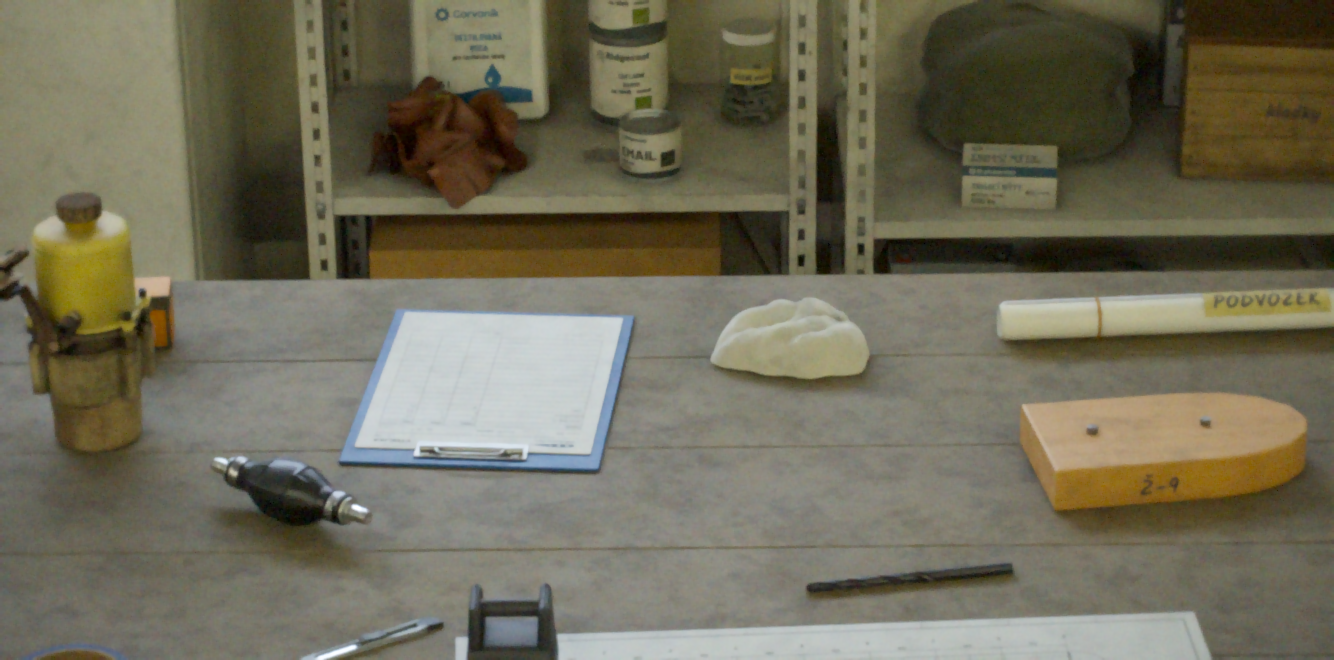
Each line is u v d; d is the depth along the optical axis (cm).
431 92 473.6
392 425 312.0
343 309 336.0
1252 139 468.5
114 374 305.8
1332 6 473.4
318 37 454.3
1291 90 464.9
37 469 306.1
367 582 286.9
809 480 302.5
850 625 279.4
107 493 301.8
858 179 457.1
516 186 467.0
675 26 501.3
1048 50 471.0
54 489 302.6
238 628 280.3
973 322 331.6
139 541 293.8
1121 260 500.8
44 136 439.7
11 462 307.4
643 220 481.3
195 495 301.3
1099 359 324.0
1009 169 460.9
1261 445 298.7
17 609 283.5
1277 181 470.7
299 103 506.4
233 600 284.5
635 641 277.5
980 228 460.3
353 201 464.3
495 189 466.1
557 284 340.8
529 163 474.3
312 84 505.2
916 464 305.0
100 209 302.6
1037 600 282.9
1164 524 294.4
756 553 290.7
